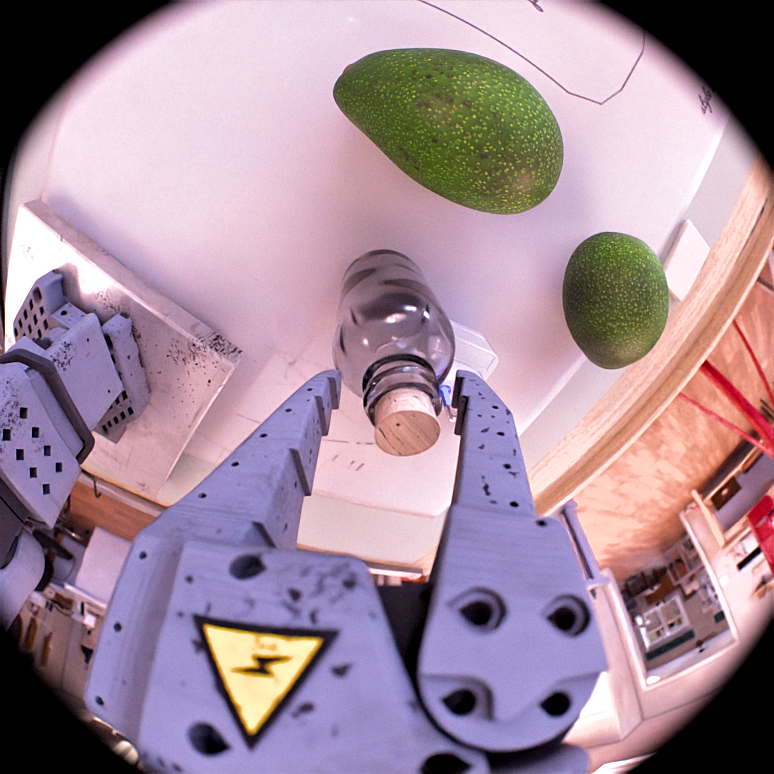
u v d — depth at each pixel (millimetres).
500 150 69
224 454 219
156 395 157
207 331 149
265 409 196
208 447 214
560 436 232
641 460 1871
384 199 127
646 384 208
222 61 76
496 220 135
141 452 184
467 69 57
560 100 93
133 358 133
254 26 66
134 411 142
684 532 3629
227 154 106
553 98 93
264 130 102
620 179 116
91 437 89
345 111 84
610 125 97
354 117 83
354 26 73
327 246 139
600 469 287
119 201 107
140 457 188
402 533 302
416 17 71
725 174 96
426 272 150
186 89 81
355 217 132
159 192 110
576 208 129
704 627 3560
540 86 90
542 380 196
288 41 75
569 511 1117
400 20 72
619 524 2561
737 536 1675
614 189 120
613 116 94
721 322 186
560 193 124
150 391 153
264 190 120
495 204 89
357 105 77
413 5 66
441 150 75
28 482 55
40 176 79
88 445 88
